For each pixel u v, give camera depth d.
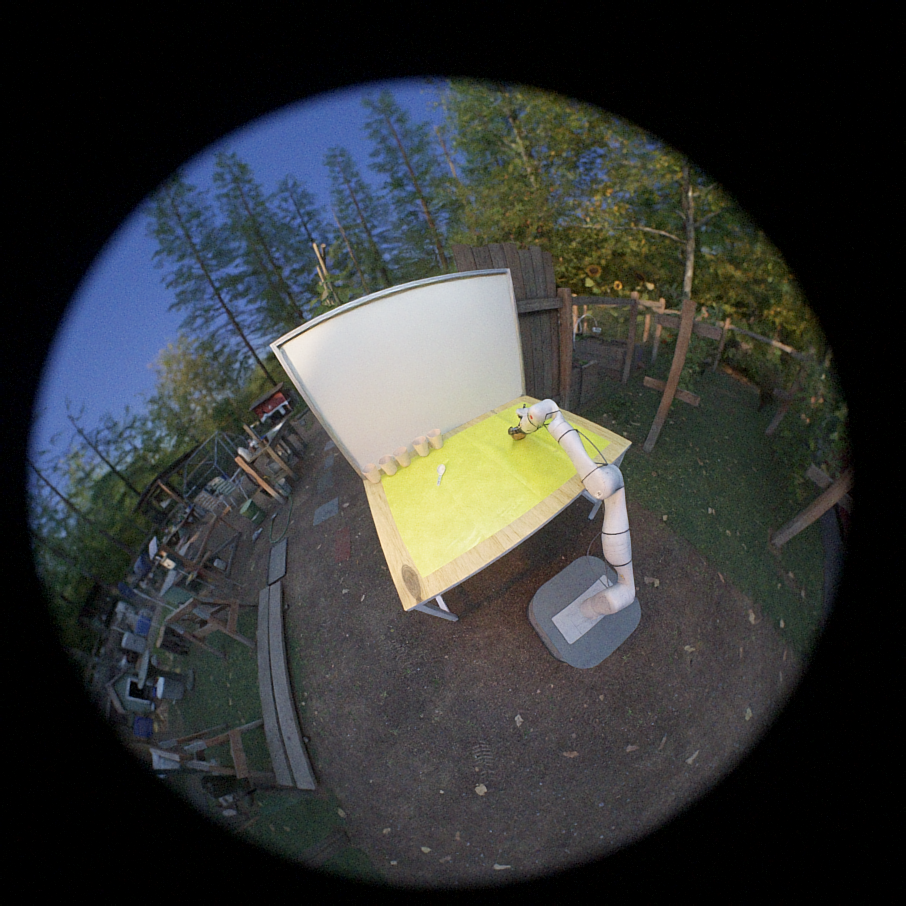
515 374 1.146
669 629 0.559
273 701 0.724
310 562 1.710
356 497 2.188
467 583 1.226
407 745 0.568
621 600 0.428
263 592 1.487
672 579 0.720
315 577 1.569
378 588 1.363
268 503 2.884
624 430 1.670
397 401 0.950
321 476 2.820
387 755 0.523
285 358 0.600
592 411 2.033
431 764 0.469
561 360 1.468
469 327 0.854
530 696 0.653
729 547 0.574
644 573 0.838
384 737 0.612
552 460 0.802
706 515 0.795
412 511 0.841
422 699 0.770
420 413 1.045
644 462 1.337
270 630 1.174
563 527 1.270
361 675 0.921
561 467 0.761
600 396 2.019
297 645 1.116
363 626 1.173
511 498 0.739
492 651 0.890
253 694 0.773
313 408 0.765
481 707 0.678
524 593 1.069
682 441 1.266
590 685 0.579
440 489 0.880
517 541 0.618
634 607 0.581
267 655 1.005
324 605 1.350
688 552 0.752
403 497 0.915
